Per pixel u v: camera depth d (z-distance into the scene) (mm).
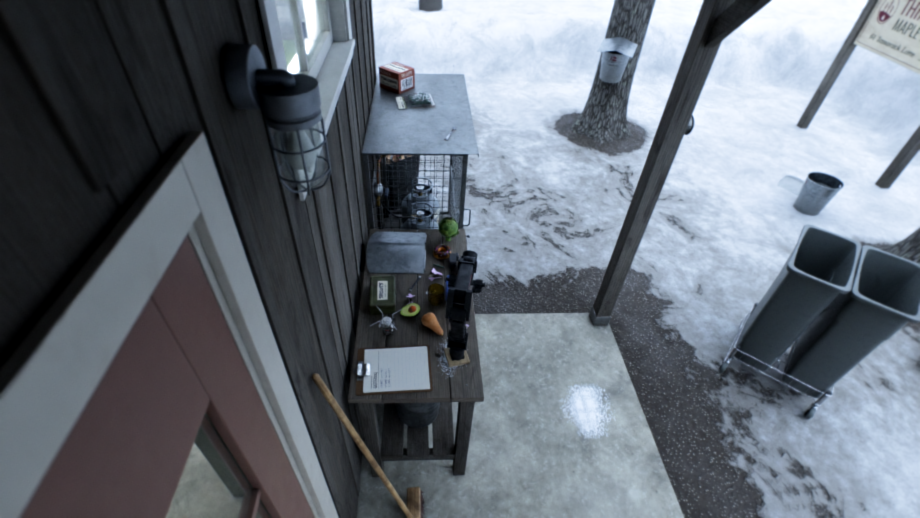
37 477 349
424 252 2398
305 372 1264
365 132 2594
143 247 487
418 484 2336
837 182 4104
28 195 372
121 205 489
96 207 451
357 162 2303
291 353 1105
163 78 569
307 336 1290
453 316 1641
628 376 2857
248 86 739
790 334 2528
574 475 2391
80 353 395
